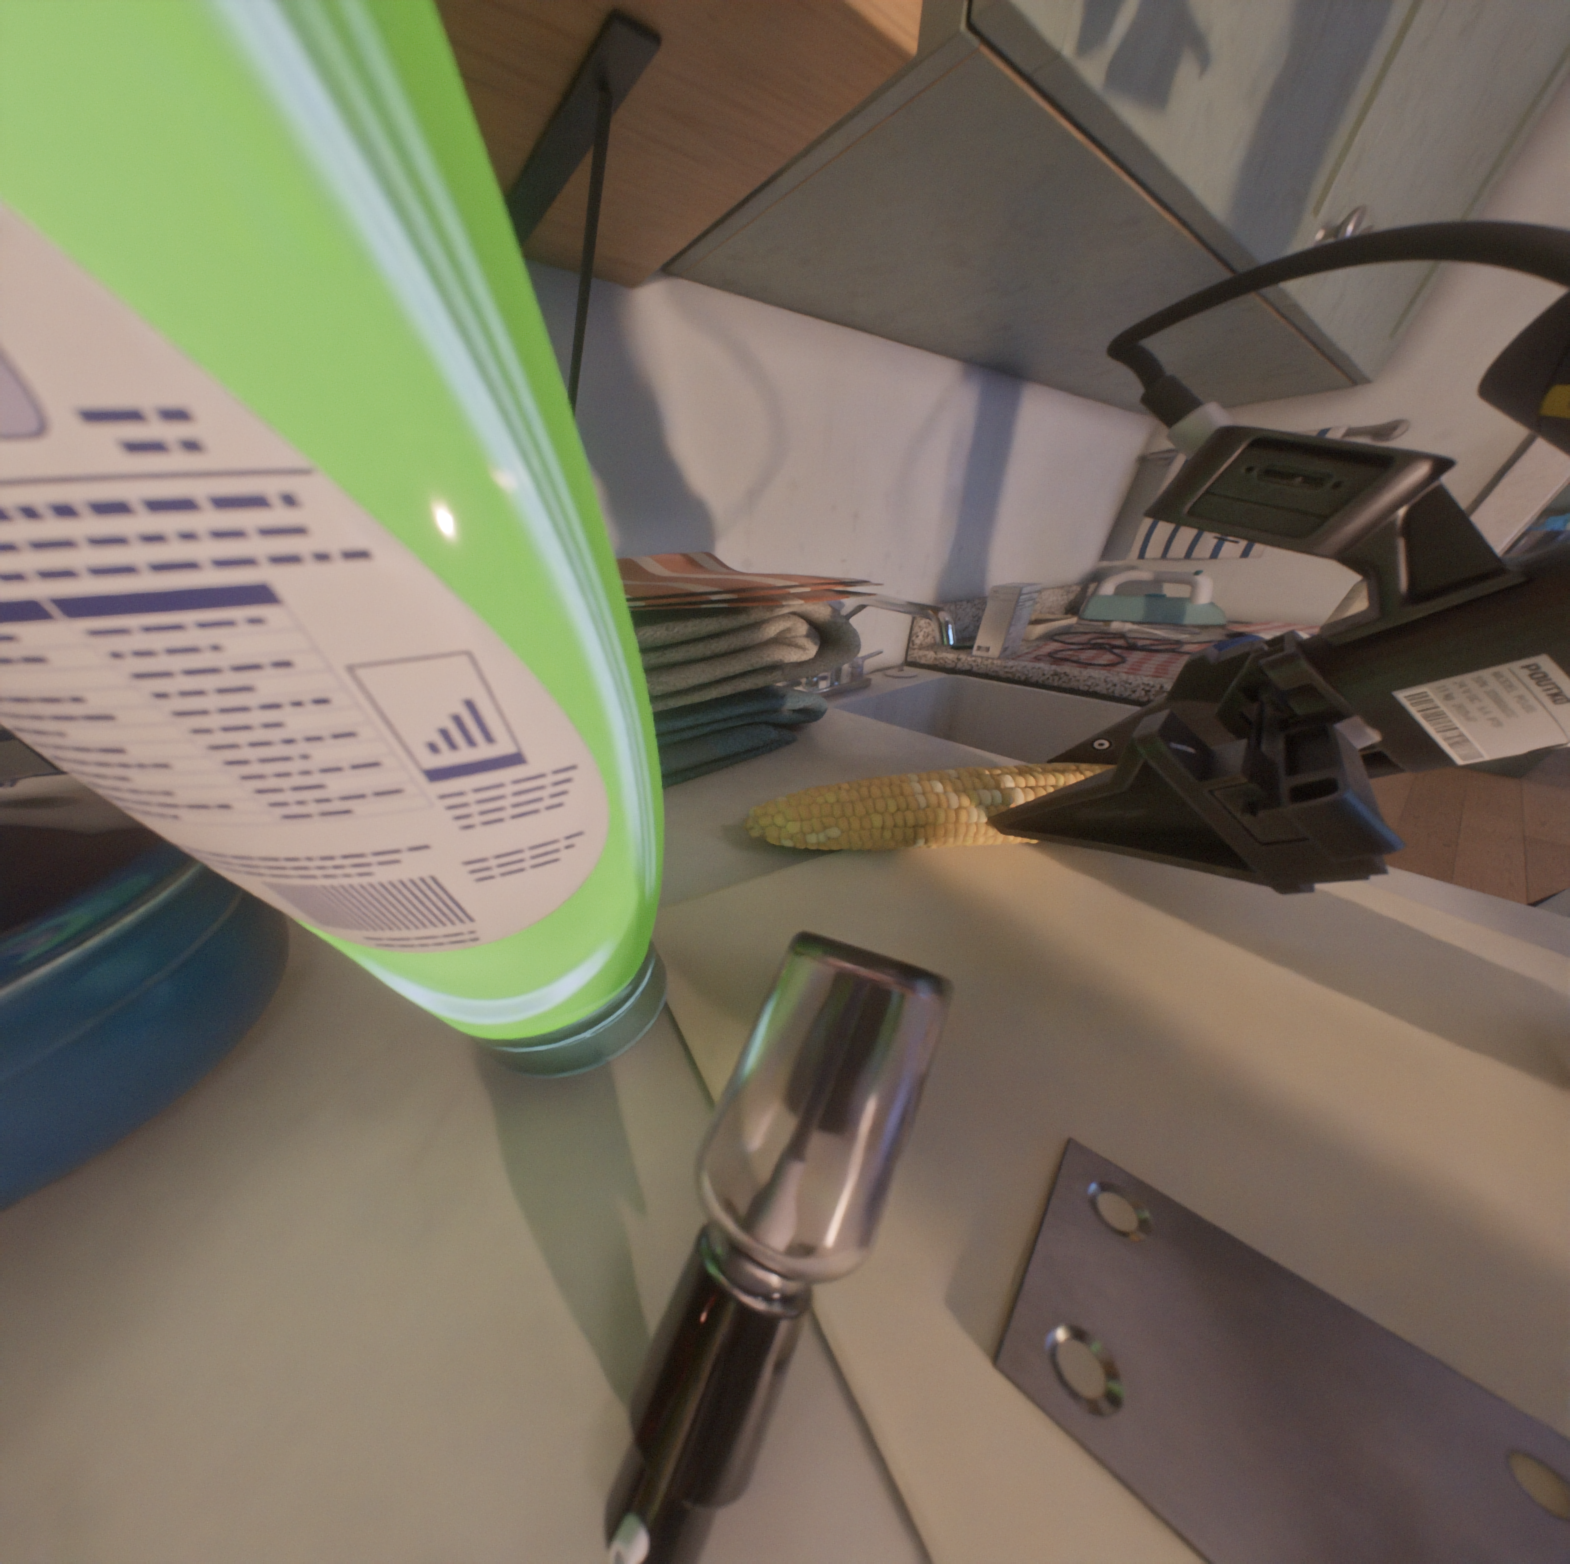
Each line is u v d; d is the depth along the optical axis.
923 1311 0.088
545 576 0.056
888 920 0.178
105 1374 0.085
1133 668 0.761
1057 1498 0.070
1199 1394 0.077
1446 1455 0.072
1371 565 0.116
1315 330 0.613
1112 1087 0.122
